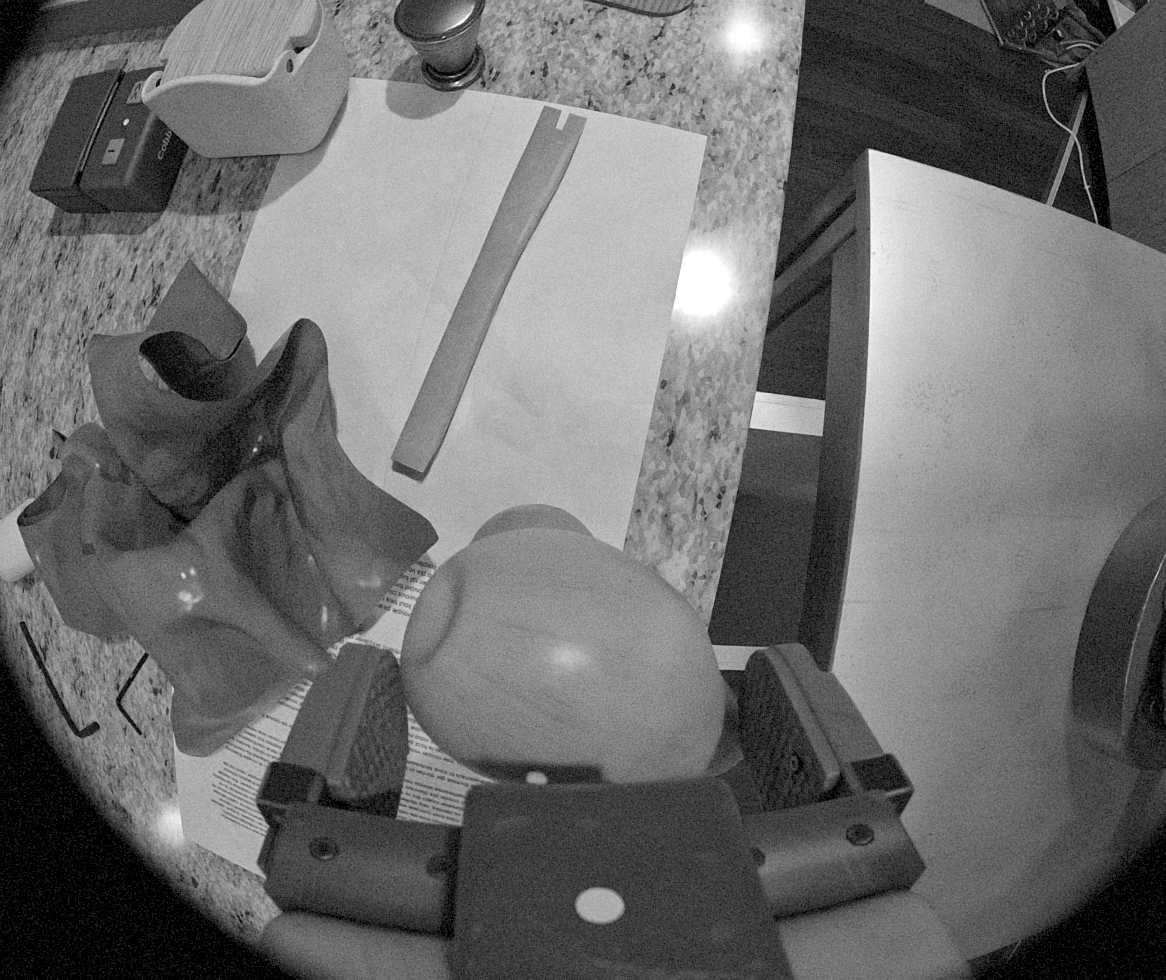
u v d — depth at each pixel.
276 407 0.241
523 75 0.318
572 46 0.324
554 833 0.053
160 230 0.285
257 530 0.229
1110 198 1.311
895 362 0.276
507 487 0.283
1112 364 0.291
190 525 0.189
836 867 0.065
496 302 0.290
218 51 0.225
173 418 0.174
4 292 0.264
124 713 0.232
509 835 0.052
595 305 0.301
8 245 0.269
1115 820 0.244
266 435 0.271
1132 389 0.290
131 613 0.161
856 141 1.364
